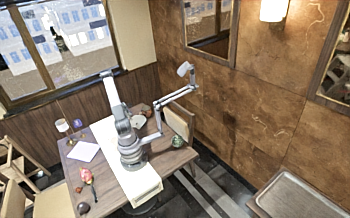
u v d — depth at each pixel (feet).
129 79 7.680
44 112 6.273
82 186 4.048
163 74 8.059
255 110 4.623
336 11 2.491
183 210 5.795
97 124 5.791
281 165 4.583
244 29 3.961
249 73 4.331
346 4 2.370
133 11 6.586
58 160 7.365
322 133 3.415
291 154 4.204
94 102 7.221
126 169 4.237
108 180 4.129
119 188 3.945
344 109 2.891
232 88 4.996
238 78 4.678
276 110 4.103
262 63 3.936
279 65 3.630
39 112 6.175
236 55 4.437
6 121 5.683
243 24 3.930
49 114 6.403
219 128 6.225
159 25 6.743
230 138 5.936
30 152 6.558
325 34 2.773
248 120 4.963
